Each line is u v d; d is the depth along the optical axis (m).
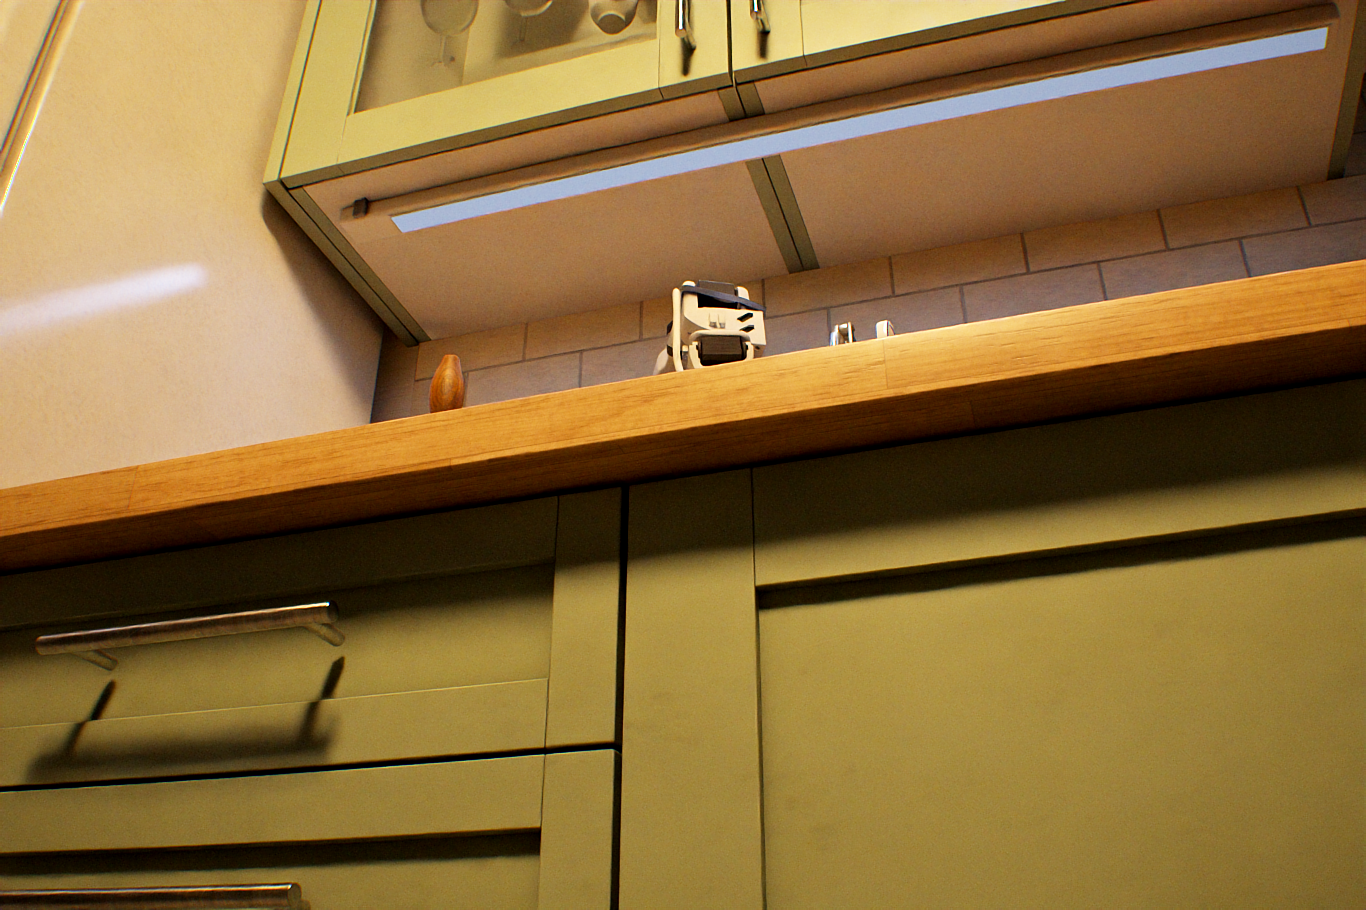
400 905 0.617
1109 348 0.594
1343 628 0.546
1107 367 0.591
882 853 0.561
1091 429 0.620
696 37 1.212
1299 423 0.589
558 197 1.297
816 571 0.628
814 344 1.392
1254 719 0.539
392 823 0.631
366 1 1.410
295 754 0.668
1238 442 0.594
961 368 0.613
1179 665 0.560
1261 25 1.096
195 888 0.598
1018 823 0.549
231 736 0.685
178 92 1.211
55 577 0.783
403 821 0.630
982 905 0.537
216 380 1.214
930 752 0.576
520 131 1.245
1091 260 1.337
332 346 1.438
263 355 1.299
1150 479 0.599
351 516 0.731
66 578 0.780
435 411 0.905
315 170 1.292
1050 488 0.612
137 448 1.086
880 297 1.396
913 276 1.396
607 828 0.596
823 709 0.601
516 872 0.607
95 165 1.079
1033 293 1.339
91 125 1.080
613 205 1.344
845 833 0.570
